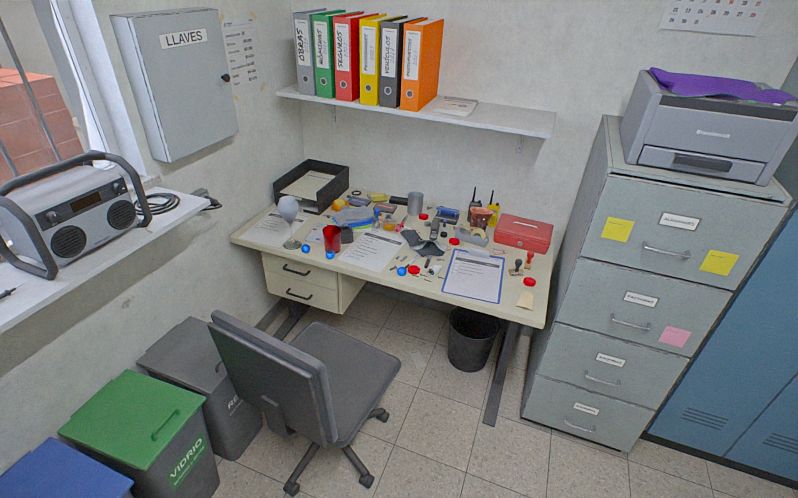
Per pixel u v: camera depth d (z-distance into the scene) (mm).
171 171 1549
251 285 2202
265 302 2371
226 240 1930
